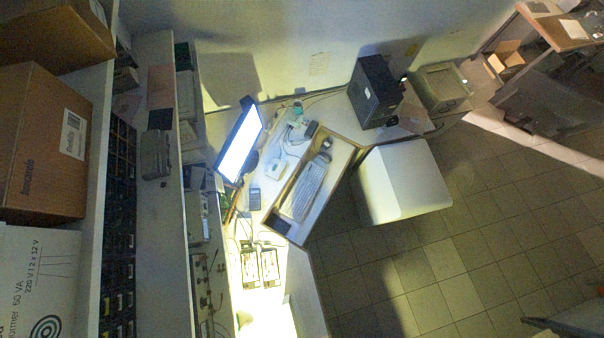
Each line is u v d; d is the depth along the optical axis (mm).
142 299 645
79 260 370
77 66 515
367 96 1484
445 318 1893
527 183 2387
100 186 426
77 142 420
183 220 734
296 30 1286
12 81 353
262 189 1512
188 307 641
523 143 2577
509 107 2575
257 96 1728
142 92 923
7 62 446
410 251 2092
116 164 700
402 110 1786
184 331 619
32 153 333
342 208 2228
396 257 2069
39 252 313
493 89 2872
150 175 749
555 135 2521
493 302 1947
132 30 1048
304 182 1601
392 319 1880
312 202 1578
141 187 771
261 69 1488
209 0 1020
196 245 923
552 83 2171
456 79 1881
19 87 349
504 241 2149
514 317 1907
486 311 1921
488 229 2189
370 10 1291
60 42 462
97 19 521
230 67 1405
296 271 1328
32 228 311
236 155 1254
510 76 2967
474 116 2700
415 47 1682
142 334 613
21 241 294
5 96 342
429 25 1515
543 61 2708
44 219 350
